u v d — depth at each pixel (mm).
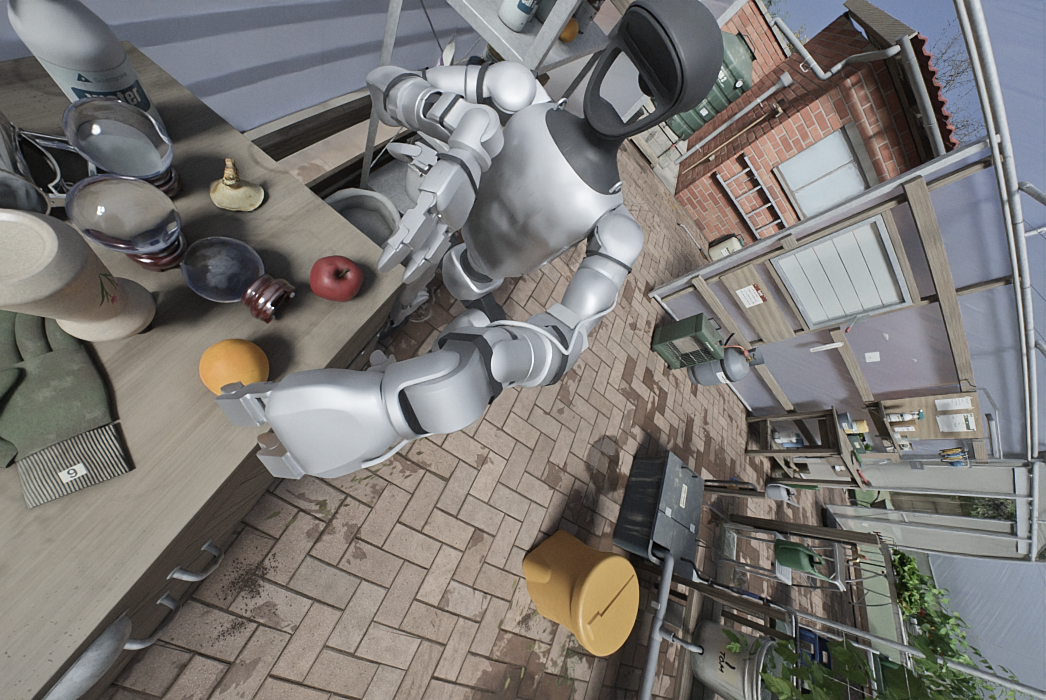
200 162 348
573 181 380
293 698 736
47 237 155
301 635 796
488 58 1083
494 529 1248
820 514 3855
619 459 1791
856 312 1816
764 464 3067
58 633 191
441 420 198
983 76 899
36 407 214
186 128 347
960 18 817
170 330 291
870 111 2312
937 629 2378
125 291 227
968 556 3356
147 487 247
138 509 239
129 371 263
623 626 1010
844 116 2425
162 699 604
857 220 1441
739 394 2994
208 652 677
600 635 948
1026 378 1524
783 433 2727
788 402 2680
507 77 371
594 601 977
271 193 391
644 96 1486
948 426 2019
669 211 3500
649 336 2377
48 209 240
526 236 454
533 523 1357
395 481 1095
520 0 608
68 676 217
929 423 2087
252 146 391
